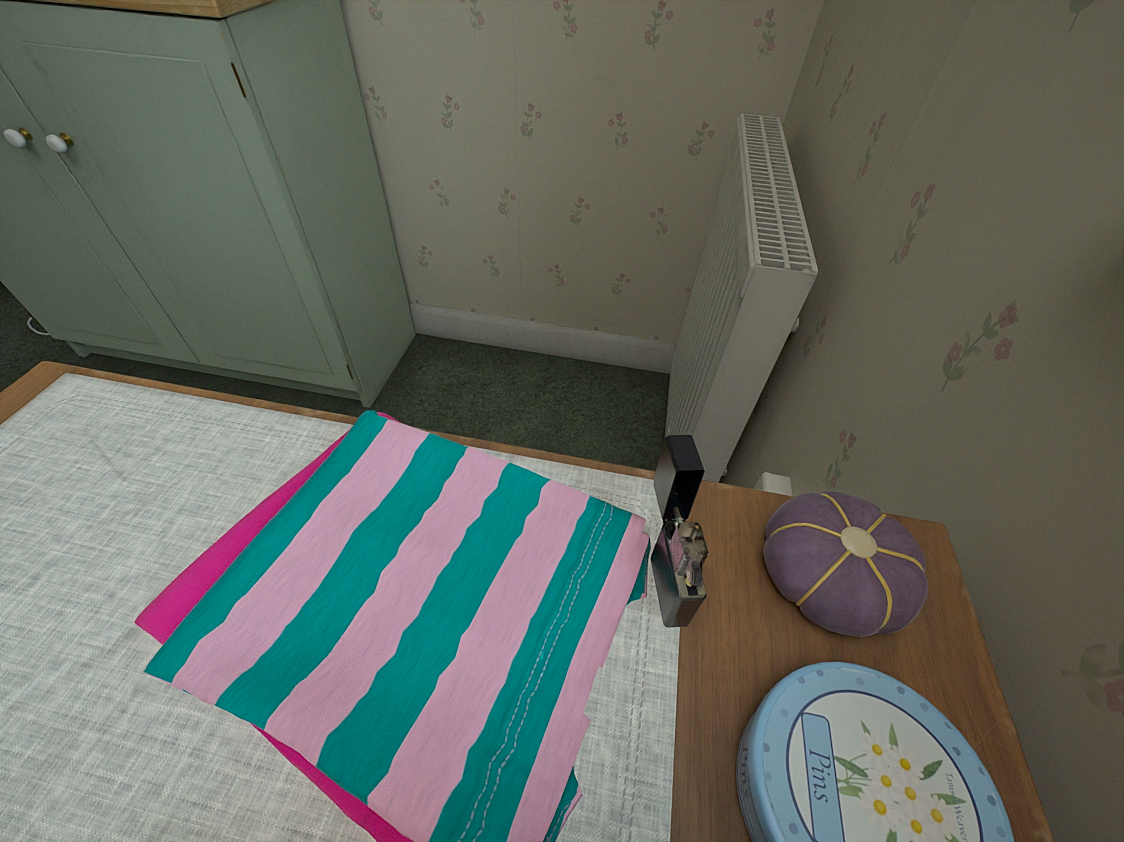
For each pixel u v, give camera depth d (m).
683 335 1.118
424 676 0.205
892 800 0.173
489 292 1.393
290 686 0.194
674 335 1.376
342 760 0.176
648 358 1.433
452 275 1.376
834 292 0.567
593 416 1.340
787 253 0.560
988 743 0.217
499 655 0.215
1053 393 0.258
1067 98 0.282
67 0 0.719
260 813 0.192
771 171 0.705
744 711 0.222
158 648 0.230
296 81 0.870
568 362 1.477
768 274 0.549
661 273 1.247
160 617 0.222
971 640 0.246
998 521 0.278
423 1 0.935
